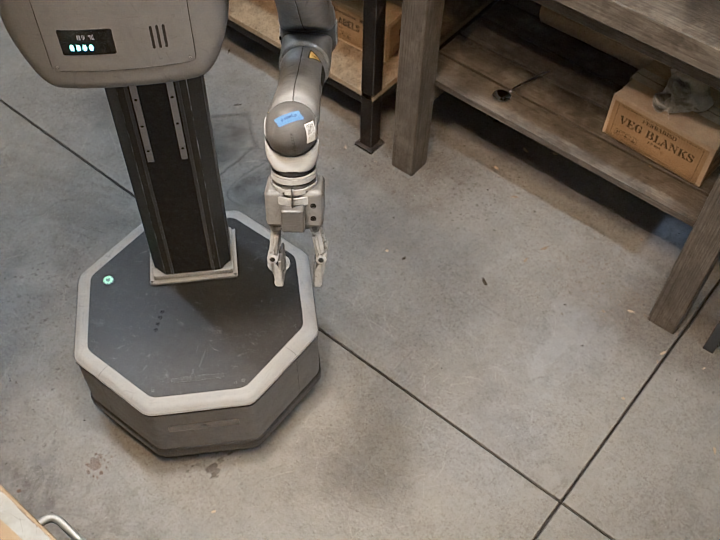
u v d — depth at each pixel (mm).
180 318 1815
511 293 2181
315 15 1309
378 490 1876
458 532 1824
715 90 2025
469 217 2324
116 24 1115
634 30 1595
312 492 1871
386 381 2031
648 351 2088
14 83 2603
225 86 2608
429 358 2069
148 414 1702
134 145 1551
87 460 1907
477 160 2445
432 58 2118
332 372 2043
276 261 1304
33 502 1850
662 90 2021
